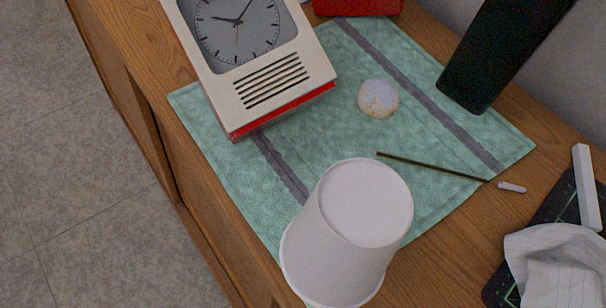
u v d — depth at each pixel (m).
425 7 0.539
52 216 1.254
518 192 0.387
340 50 0.470
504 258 0.351
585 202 0.371
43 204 1.274
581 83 0.419
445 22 0.523
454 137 0.412
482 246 0.358
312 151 0.398
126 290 1.149
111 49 0.818
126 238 1.227
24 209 1.263
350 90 0.439
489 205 0.379
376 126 0.416
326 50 0.469
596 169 0.403
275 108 0.336
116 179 1.328
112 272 1.173
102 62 1.157
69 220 1.250
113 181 1.323
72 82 1.530
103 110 1.468
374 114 0.413
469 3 0.483
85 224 1.245
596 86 0.409
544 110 0.440
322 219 0.241
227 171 0.383
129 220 1.256
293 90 0.339
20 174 1.325
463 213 0.374
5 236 1.217
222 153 0.393
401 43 0.480
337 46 0.473
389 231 0.244
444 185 0.383
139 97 0.773
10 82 1.520
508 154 0.404
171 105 0.424
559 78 0.435
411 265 0.347
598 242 0.304
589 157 0.395
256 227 0.356
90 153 1.374
